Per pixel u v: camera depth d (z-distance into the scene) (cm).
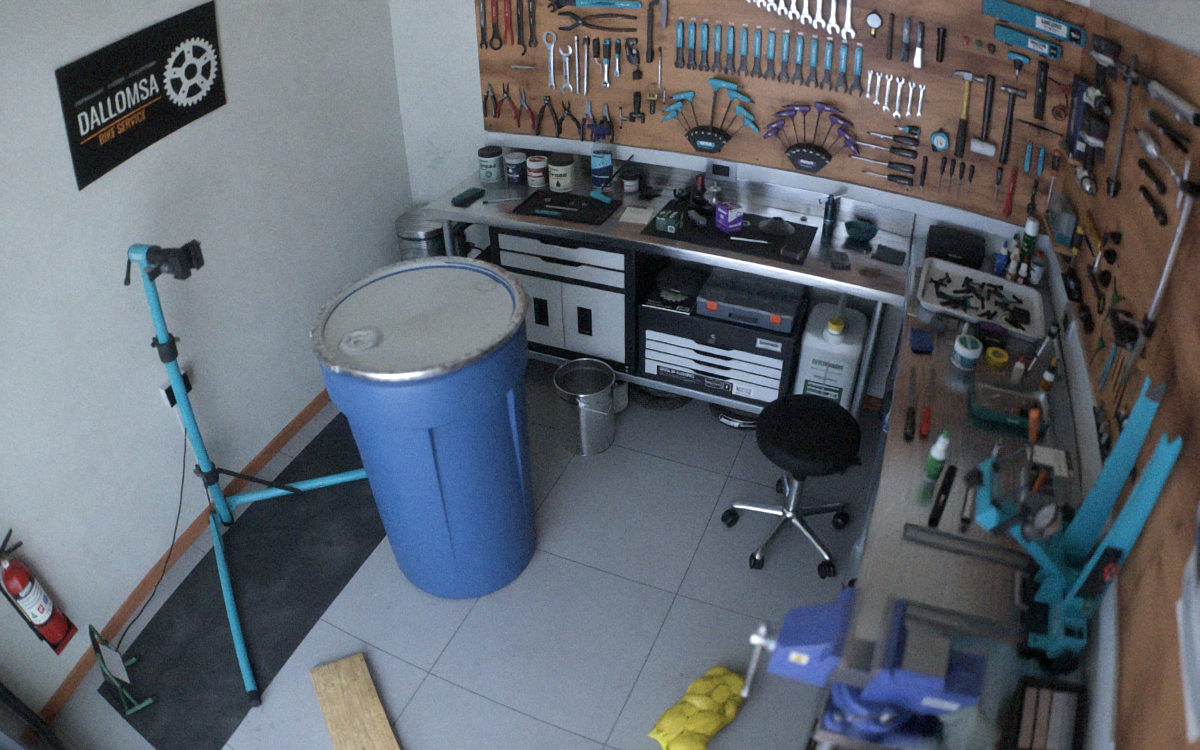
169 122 199.1
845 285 232.0
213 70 209.0
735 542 259.8
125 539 223.3
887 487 160.1
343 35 267.6
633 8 247.4
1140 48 123.5
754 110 256.7
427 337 191.3
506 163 295.7
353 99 288.2
